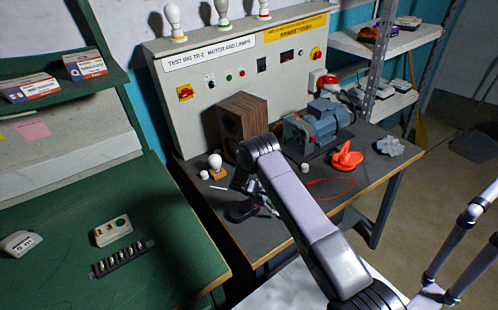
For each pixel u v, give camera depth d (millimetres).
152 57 1006
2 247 891
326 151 1296
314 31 1371
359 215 1768
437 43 1565
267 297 814
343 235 475
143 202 1067
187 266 851
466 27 2353
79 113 1055
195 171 1258
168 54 982
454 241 515
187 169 1272
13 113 790
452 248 527
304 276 854
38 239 954
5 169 1019
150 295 793
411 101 1751
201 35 1088
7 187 1026
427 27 1550
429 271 593
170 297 785
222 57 1159
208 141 1337
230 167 1262
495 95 2375
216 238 1707
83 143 1118
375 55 1342
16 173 1016
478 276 515
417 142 2353
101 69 871
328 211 1034
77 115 1055
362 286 439
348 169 1179
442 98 2691
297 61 1405
